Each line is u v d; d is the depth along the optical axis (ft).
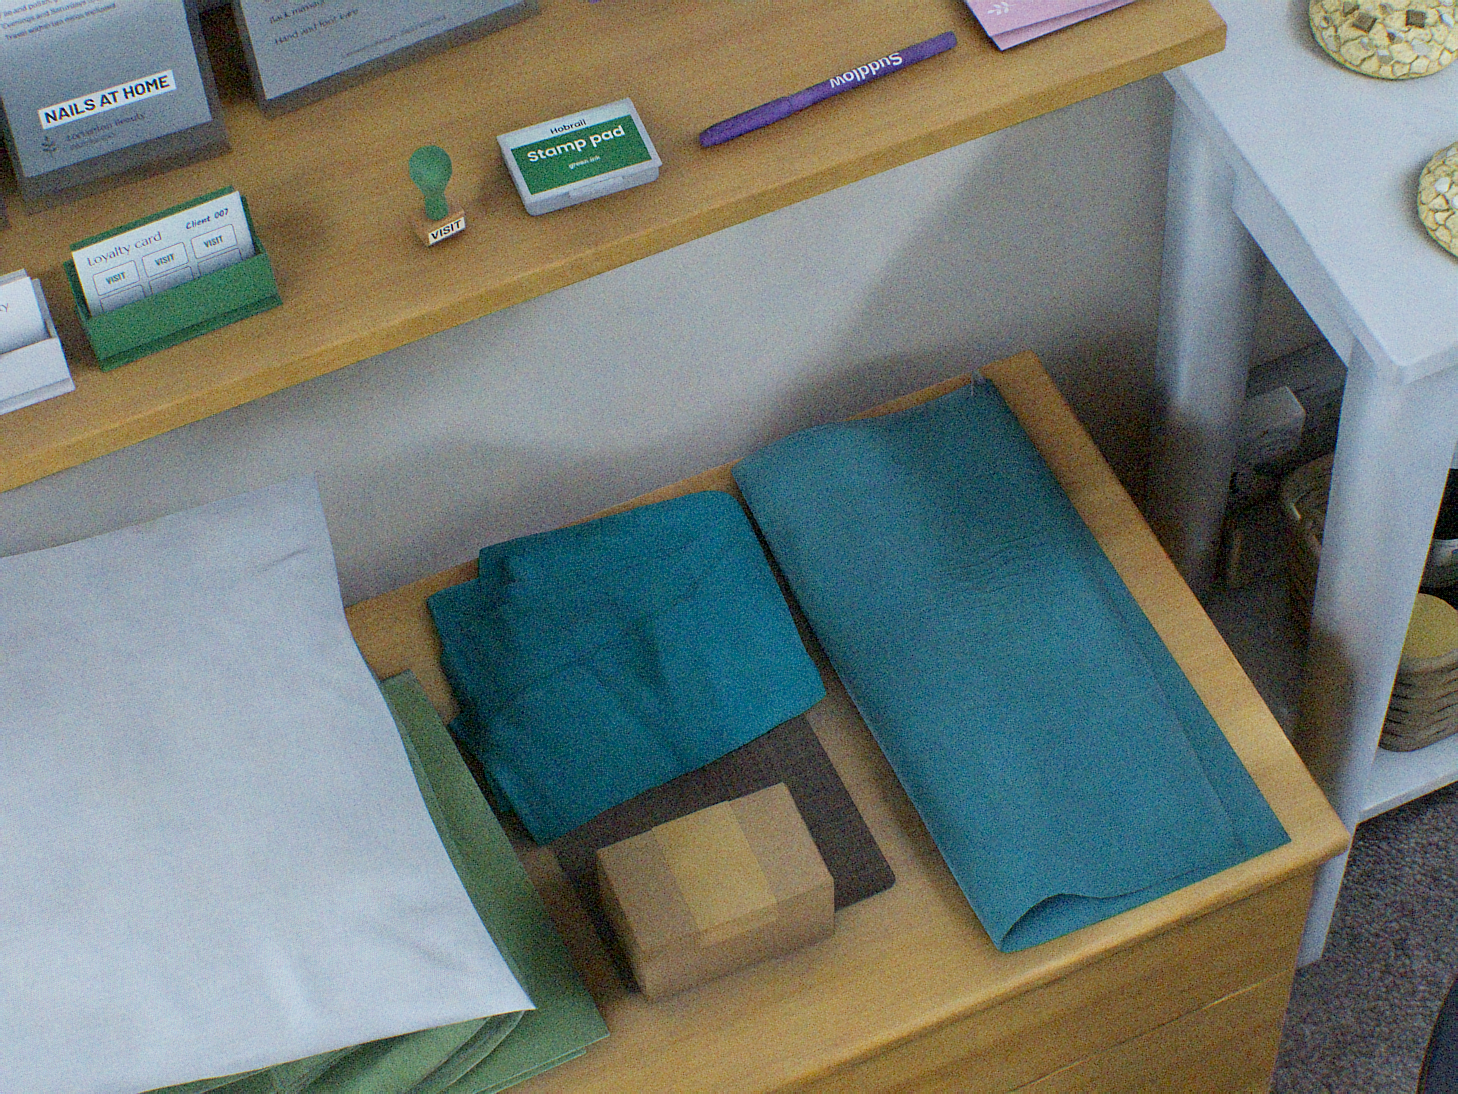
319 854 5.940
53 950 5.751
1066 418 7.436
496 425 7.206
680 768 6.883
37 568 6.315
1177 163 7.228
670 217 5.637
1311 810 6.827
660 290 7.101
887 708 6.906
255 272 5.504
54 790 5.890
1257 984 7.247
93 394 5.455
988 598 7.092
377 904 5.937
